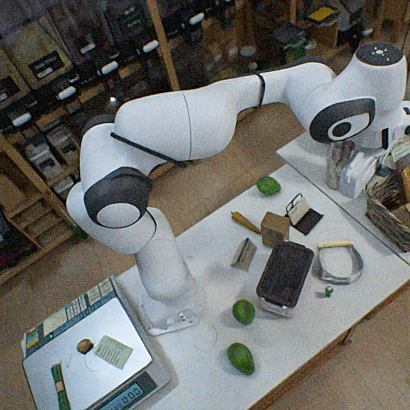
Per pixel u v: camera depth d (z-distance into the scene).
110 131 0.626
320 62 0.664
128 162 0.572
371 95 0.595
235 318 1.067
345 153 1.147
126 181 0.563
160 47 1.851
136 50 1.721
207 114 0.554
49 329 1.135
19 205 1.972
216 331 1.116
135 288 1.244
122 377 0.962
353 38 2.680
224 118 0.565
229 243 1.273
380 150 0.729
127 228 0.727
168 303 1.068
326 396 1.690
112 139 0.600
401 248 1.138
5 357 2.077
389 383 1.673
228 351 1.012
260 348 1.067
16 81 1.518
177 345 1.114
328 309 1.092
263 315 1.117
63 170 2.003
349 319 1.066
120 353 0.996
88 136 0.631
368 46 0.592
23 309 2.224
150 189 0.602
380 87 0.585
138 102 0.556
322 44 2.816
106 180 0.562
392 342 1.762
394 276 1.109
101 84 1.783
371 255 1.158
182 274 0.849
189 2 1.765
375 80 0.577
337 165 1.249
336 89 0.598
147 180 0.582
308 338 1.058
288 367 1.026
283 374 1.018
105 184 0.561
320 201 1.298
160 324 1.132
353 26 2.647
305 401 1.694
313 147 1.437
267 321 1.105
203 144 0.570
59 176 1.999
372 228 1.207
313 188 1.333
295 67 0.671
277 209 1.312
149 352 0.989
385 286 1.098
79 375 0.985
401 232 1.081
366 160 0.716
